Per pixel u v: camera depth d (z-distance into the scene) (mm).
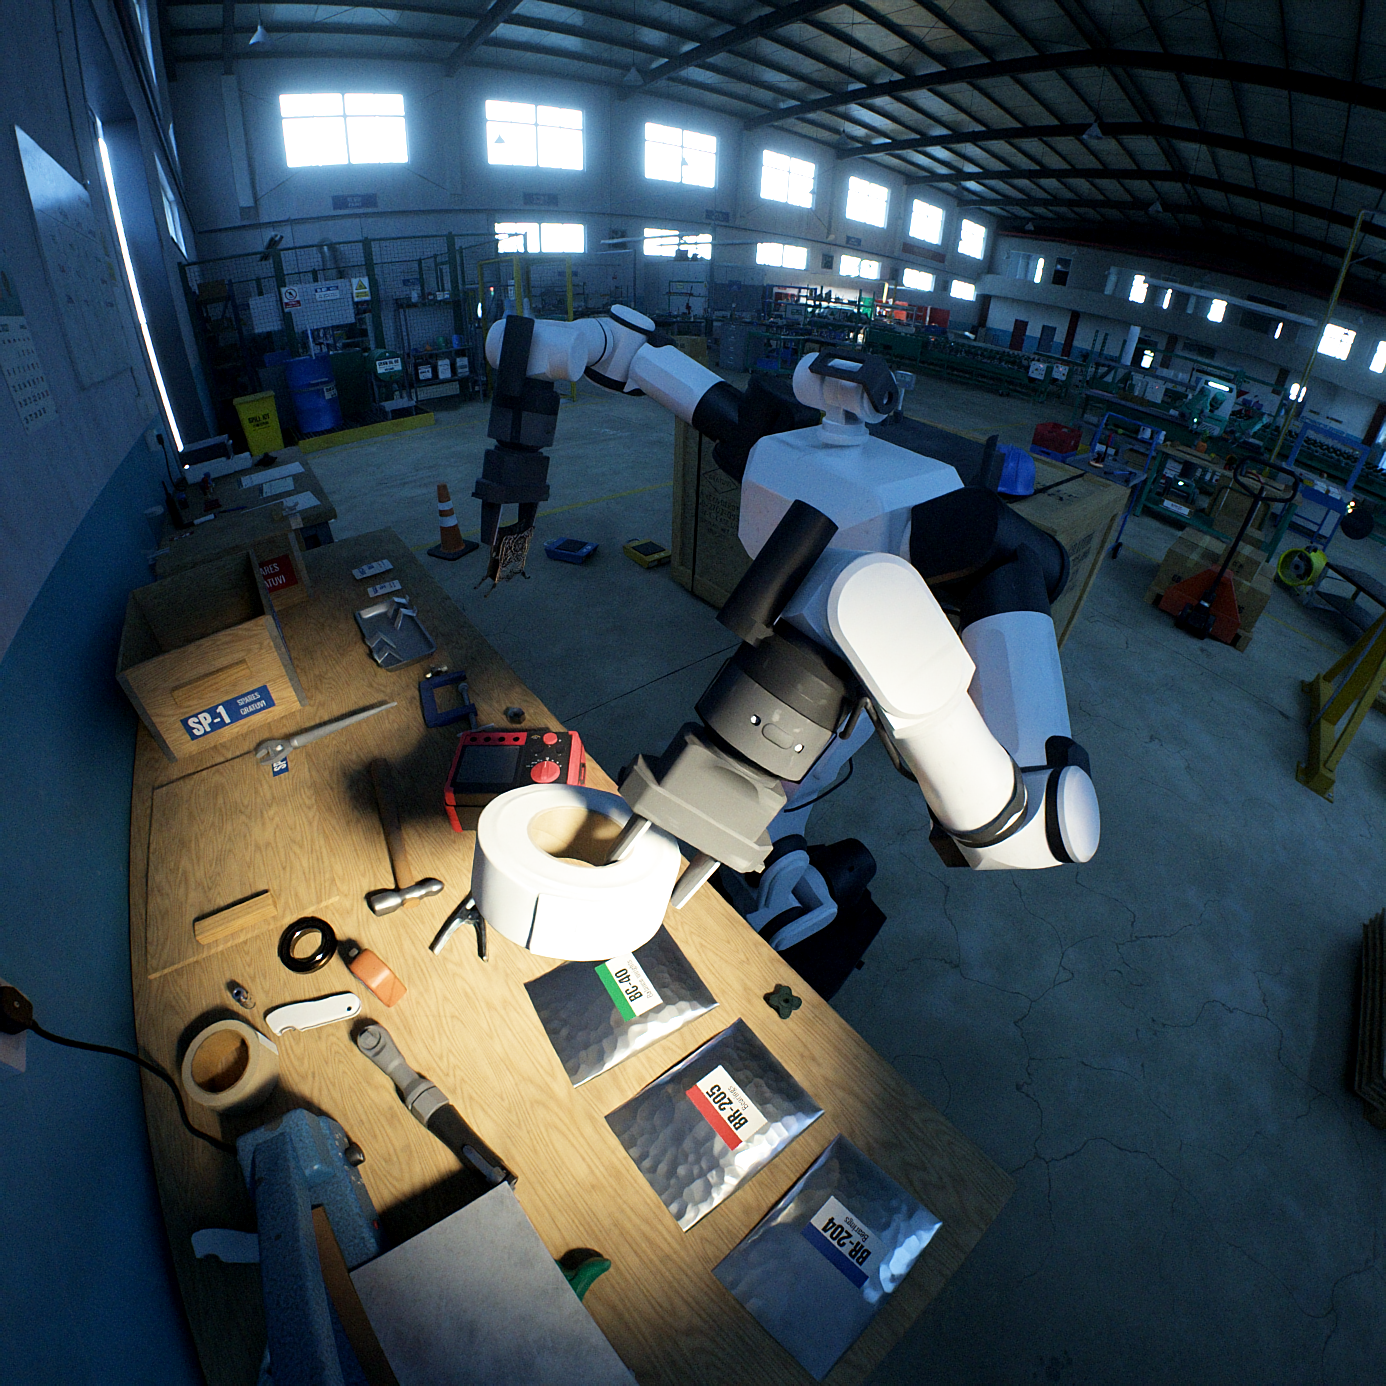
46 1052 386
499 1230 402
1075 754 426
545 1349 326
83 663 856
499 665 1192
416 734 1017
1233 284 20821
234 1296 346
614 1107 552
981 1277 866
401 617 1274
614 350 838
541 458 726
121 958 618
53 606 786
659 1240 445
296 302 5715
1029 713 446
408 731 1022
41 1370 171
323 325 6100
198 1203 407
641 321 812
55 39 967
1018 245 29078
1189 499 5408
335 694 1099
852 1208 452
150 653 1008
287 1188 359
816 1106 553
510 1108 544
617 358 847
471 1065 578
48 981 444
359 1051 575
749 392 779
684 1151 511
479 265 6748
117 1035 521
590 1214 462
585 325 749
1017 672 460
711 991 667
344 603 1393
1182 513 4728
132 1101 478
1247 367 22080
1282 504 5560
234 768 893
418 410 6665
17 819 508
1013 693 457
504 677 1160
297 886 724
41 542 789
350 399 6845
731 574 2748
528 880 358
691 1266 425
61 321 1044
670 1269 423
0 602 606
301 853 769
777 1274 415
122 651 835
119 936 640
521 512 787
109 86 2217
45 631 733
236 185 10272
